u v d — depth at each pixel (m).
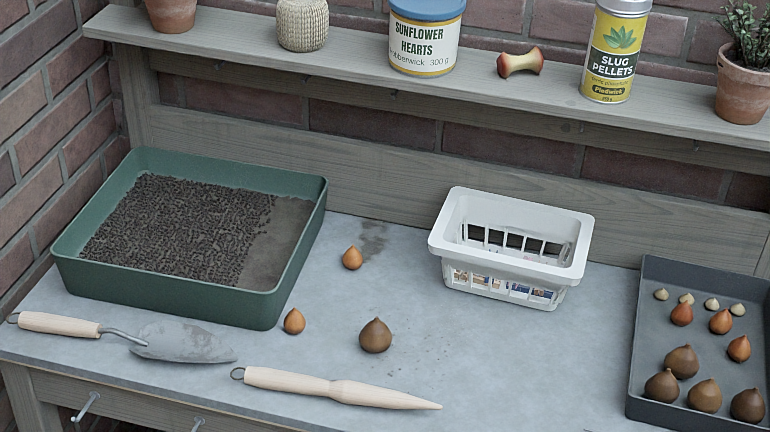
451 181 1.452
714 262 1.417
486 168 1.424
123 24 1.364
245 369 1.233
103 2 1.484
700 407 1.201
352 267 1.414
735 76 1.167
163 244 1.397
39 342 1.272
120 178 1.482
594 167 1.434
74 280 1.321
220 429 1.273
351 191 1.514
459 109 1.396
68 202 1.519
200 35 1.347
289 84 1.446
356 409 1.204
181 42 1.327
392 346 1.300
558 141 1.423
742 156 1.324
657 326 1.356
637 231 1.420
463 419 1.199
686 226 1.392
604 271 1.456
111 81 1.574
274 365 1.259
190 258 1.369
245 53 1.310
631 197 1.387
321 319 1.337
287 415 1.190
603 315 1.373
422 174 1.459
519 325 1.347
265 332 1.310
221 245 1.401
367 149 1.457
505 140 1.445
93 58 1.510
